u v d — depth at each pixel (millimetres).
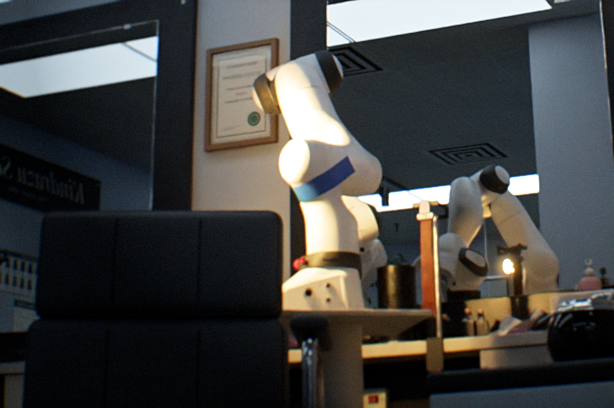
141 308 2152
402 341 3088
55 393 2052
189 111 3886
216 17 4002
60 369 2074
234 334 2135
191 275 2183
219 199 3776
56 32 4183
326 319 1810
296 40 3835
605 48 3479
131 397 2060
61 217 2223
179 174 3822
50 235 2202
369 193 2804
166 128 3895
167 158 3857
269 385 2097
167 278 2176
